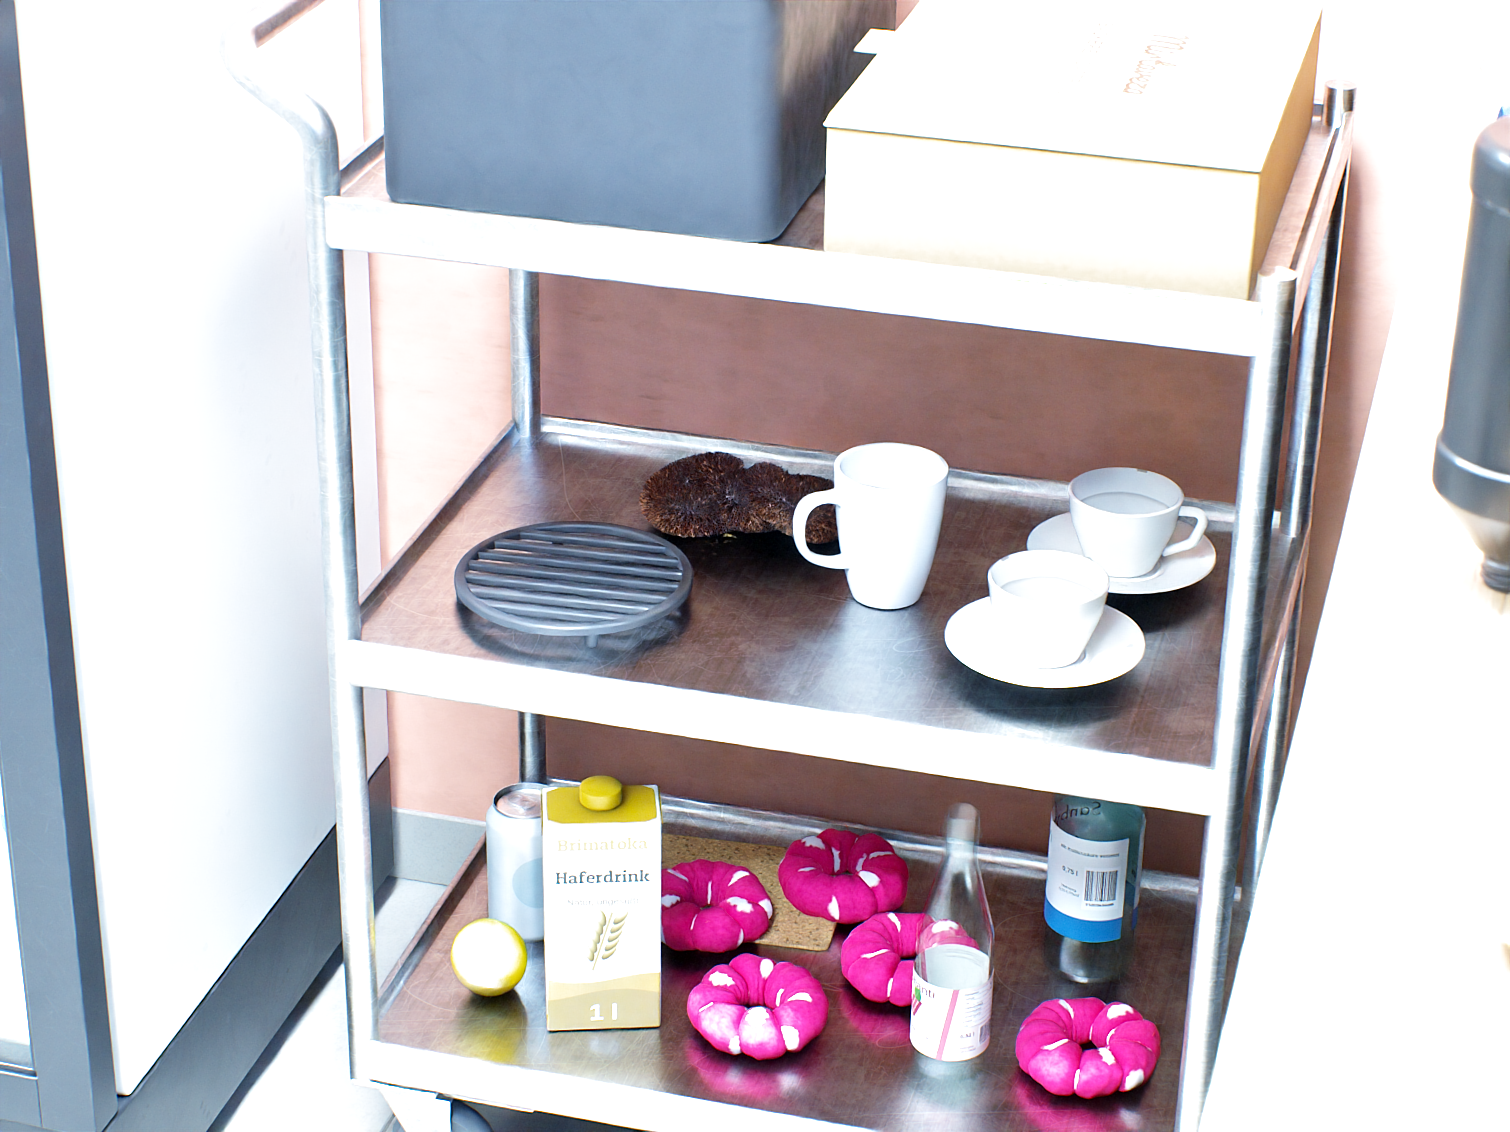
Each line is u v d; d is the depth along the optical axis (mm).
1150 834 2666
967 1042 2364
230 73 2067
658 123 2025
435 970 2504
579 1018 2428
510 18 2020
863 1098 2360
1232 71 2101
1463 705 1361
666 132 2026
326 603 2228
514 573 2333
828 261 2003
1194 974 2169
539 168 2062
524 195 2073
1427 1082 1111
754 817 2715
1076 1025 2411
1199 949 2157
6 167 1951
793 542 2419
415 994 2473
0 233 1965
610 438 2586
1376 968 1176
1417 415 1644
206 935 2440
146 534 2231
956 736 2133
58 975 2225
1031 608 2189
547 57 2025
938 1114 2344
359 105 2519
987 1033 2378
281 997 2618
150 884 2321
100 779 2212
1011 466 2549
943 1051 2366
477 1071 2376
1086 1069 2348
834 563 2307
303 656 2563
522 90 2040
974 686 2216
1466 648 1409
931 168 1982
